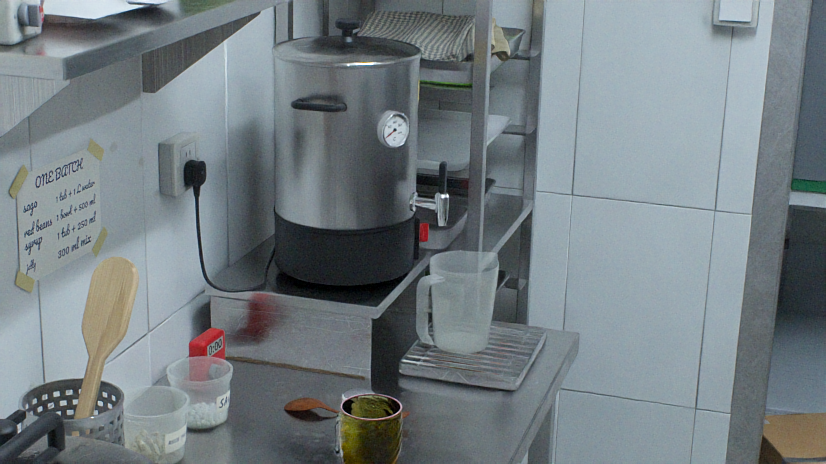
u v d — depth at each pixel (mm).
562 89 2949
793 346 4014
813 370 3852
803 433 3303
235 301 2298
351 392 1987
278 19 2532
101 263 1841
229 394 2093
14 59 1461
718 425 3063
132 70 2051
